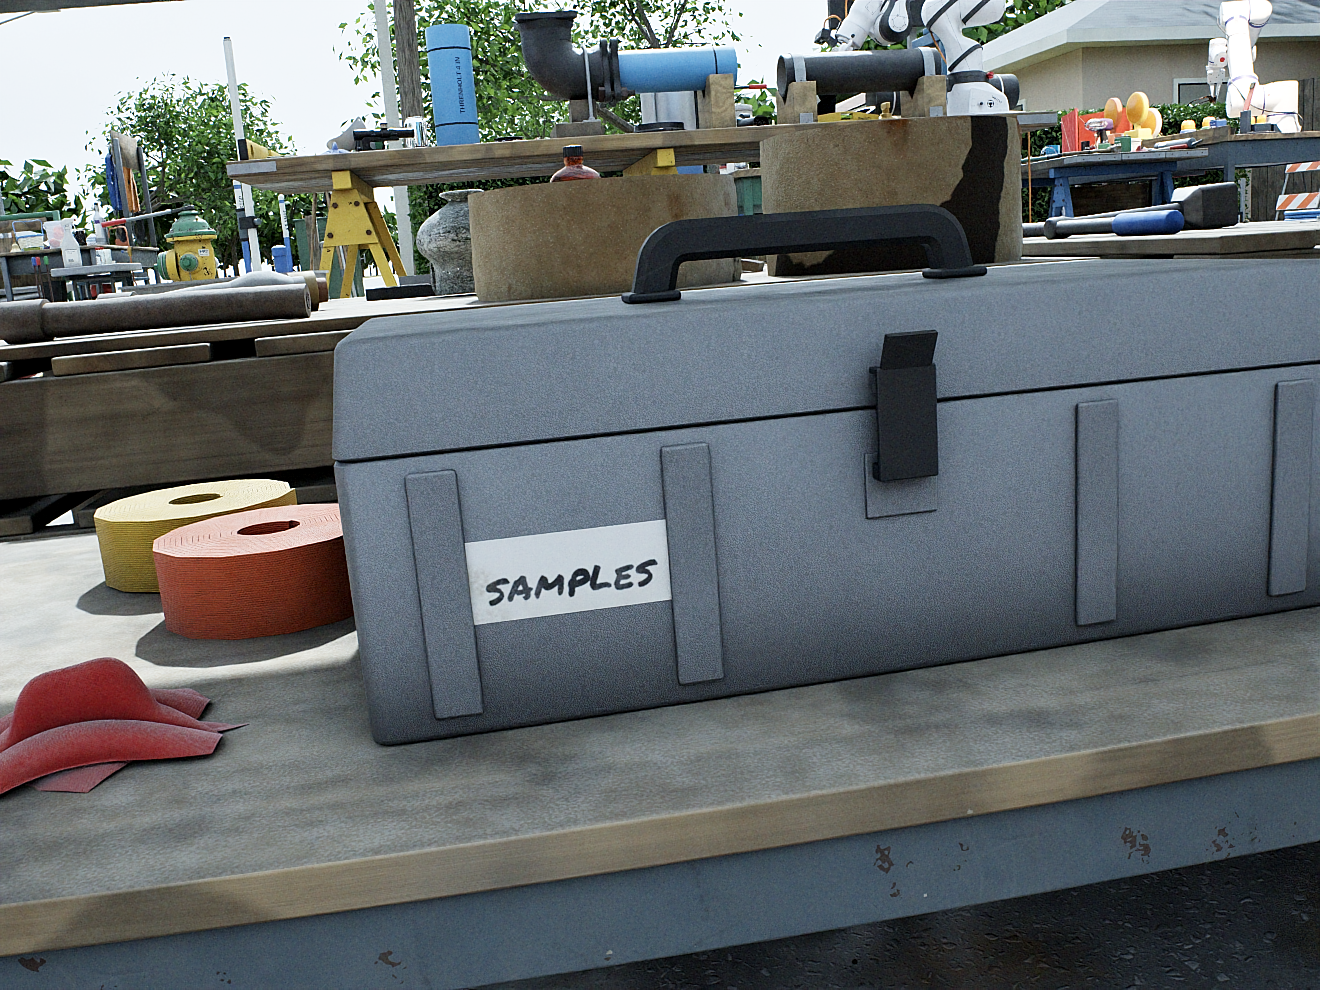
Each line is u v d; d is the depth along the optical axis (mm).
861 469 483
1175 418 507
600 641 475
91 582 775
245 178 3109
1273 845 447
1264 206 12761
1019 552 505
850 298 475
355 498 444
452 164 3234
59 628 671
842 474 482
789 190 1229
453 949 398
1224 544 525
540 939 403
